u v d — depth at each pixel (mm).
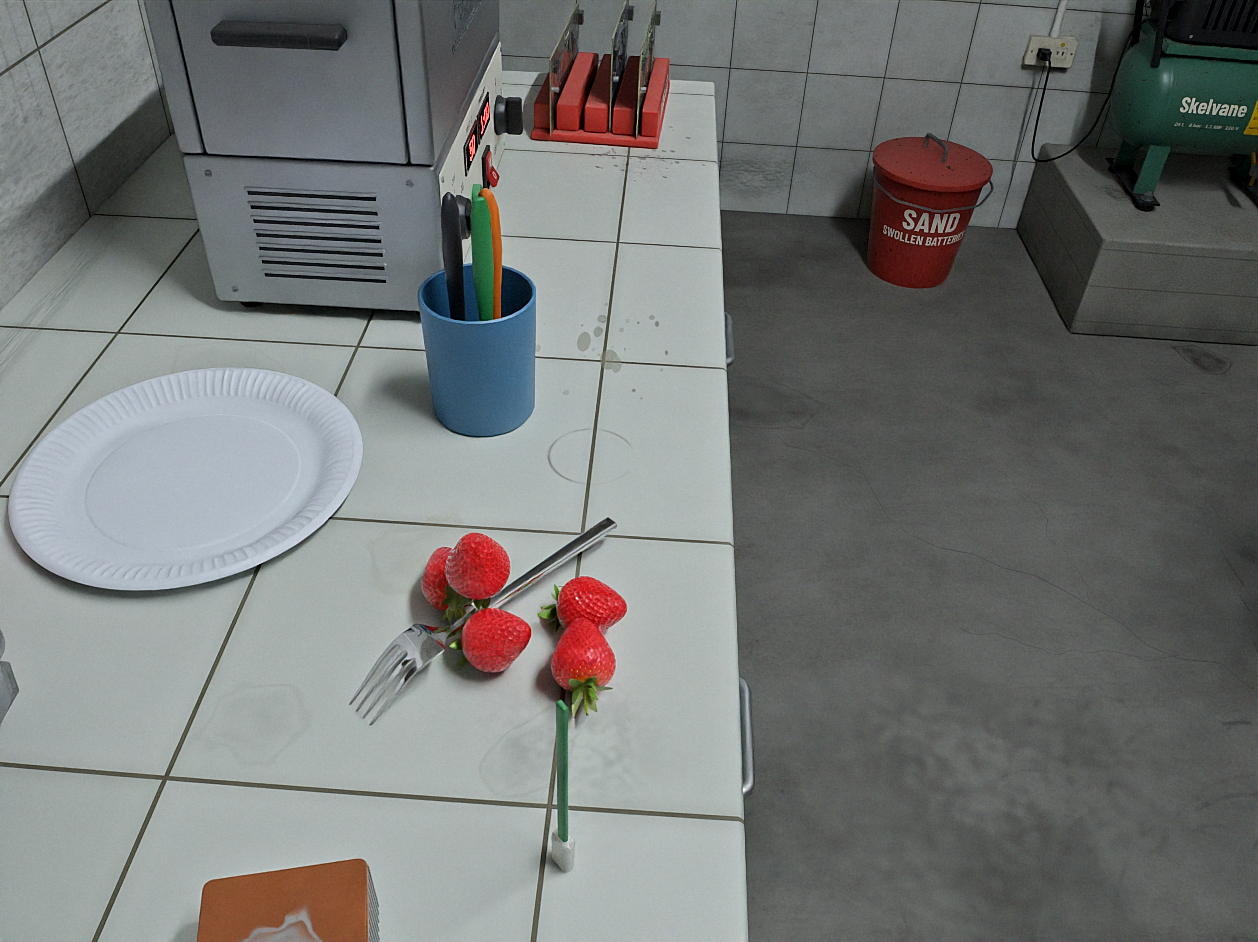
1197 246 2295
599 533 647
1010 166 2759
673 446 746
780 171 2804
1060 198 2559
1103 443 2139
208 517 669
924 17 2521
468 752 544
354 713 559
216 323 846
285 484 696
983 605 1775
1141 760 1542
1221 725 1596
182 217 985
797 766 1515
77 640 589
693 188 1075
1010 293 2600
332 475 690
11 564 632
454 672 583
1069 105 2642
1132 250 2308
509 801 522
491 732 554
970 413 2201
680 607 628
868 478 2023
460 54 828
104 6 982
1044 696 1629
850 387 2256
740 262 2663
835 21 2540
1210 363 2392
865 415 2180
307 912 428
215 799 516
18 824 500
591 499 699
